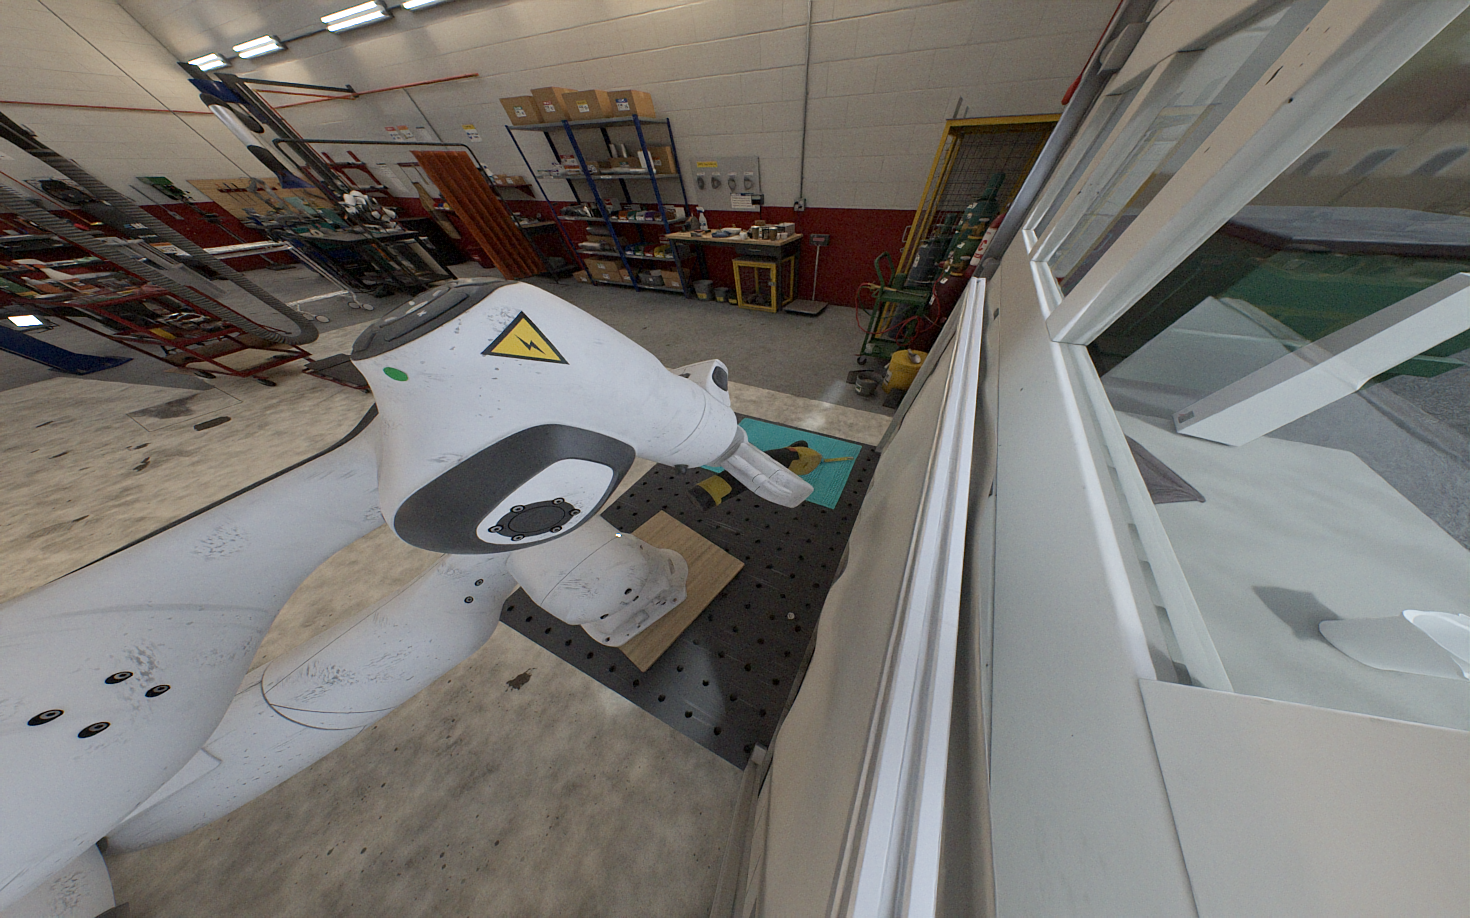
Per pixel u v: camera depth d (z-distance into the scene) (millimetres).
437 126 3959
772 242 3045
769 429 975
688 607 579
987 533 344
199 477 1871
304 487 169
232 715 205
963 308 394
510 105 3059
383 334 102
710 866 806
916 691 106
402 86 3652
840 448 906
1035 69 1994
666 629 552
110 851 178
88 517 1664
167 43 4505
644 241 4202
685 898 771
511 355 114
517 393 124
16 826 100
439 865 814
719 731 468
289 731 211
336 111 4365
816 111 2535
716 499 325
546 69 3003
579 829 854
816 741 277
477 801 895
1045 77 2004
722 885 227
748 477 254
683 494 792
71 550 1519
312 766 953
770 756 953
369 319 3815
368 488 188
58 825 105
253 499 160
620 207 3850
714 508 758
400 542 1522
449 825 863
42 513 1689
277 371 2854
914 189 2706
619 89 2914
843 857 86
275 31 3728
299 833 857
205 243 5400
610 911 760
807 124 2621
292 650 241
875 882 76
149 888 795
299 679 221
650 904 766
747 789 357
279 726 209
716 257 3997
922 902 74
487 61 3138
